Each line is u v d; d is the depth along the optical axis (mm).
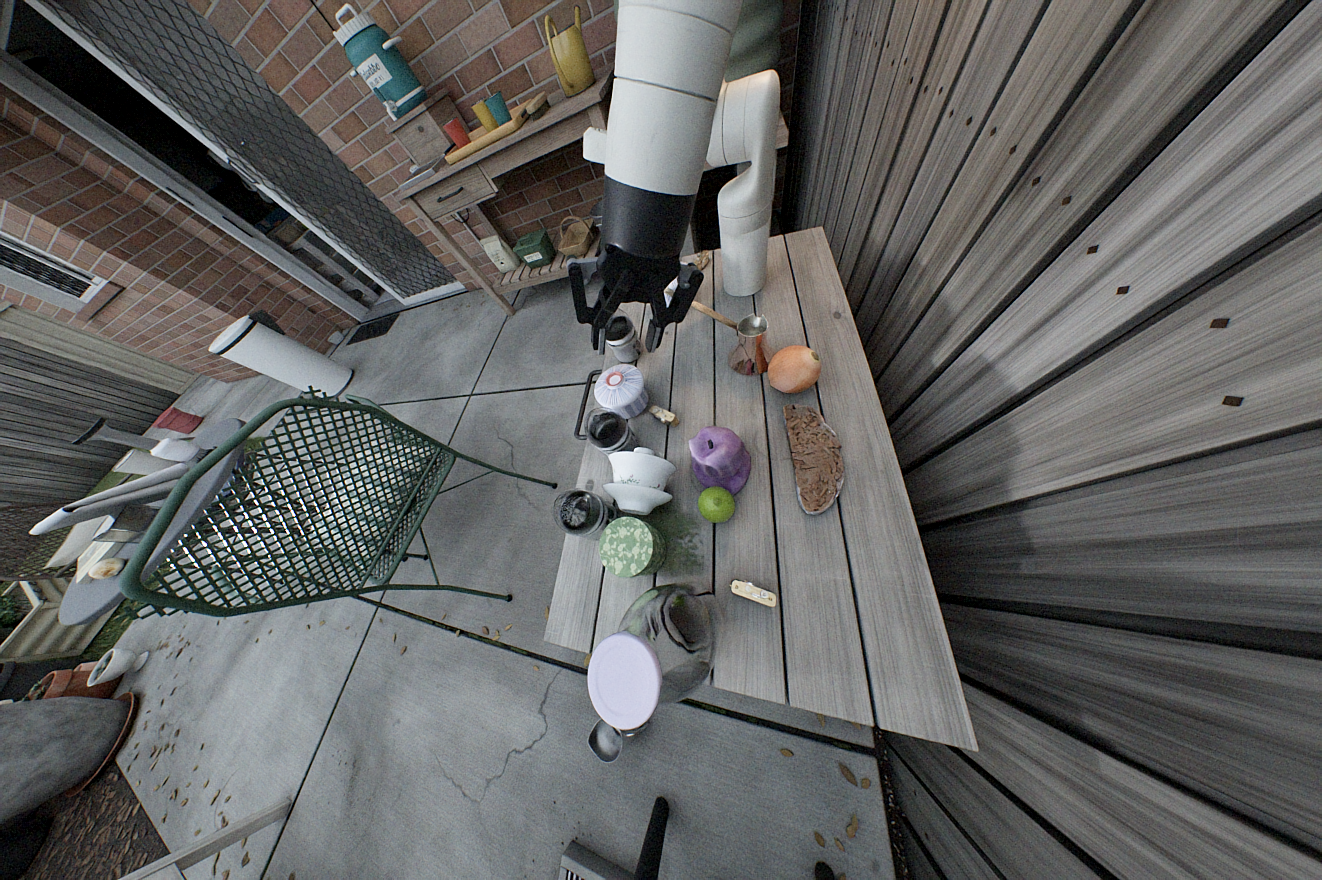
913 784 514
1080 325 247
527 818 735
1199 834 181
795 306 565
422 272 2413
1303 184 141
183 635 1572
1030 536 299
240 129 1589
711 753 686
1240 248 163
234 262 2414
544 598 1004
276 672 1230
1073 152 244
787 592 359
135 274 2050
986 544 356
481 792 793
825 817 582
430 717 935
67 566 951
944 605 438
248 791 1012
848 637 320
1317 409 141
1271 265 152
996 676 344
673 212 205
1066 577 265
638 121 167
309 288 2706
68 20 1284
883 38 522
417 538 1328
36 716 1181
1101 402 235
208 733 1194
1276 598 154
